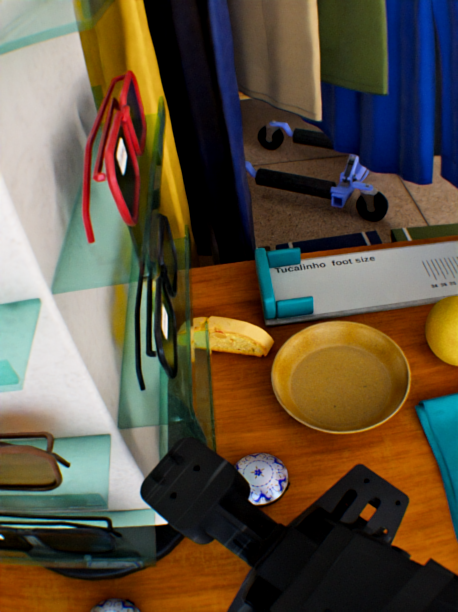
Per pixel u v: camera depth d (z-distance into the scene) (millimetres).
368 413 522
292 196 2130
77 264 264
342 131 1068
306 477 484
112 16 708
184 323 608
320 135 2248
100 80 901
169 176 800
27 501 358
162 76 892
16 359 244
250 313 645
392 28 794
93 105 327
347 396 540
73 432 292
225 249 1027
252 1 736
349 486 296
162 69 879
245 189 836
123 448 309
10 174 185
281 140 2369
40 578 422
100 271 309
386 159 996
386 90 770
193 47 746
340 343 589
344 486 296
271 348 603
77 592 412
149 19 824
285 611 170
